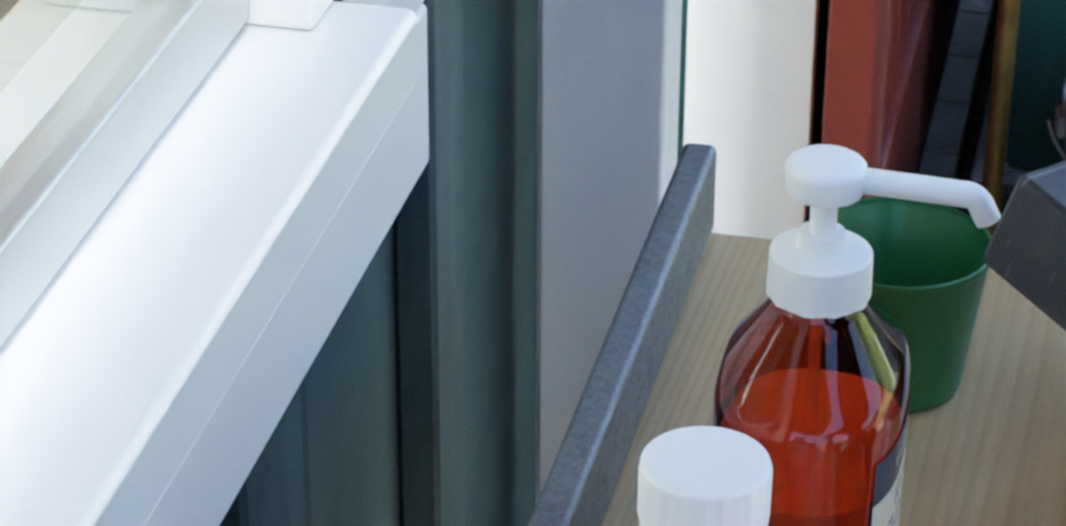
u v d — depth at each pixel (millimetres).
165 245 858
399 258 1211
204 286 837
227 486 904
